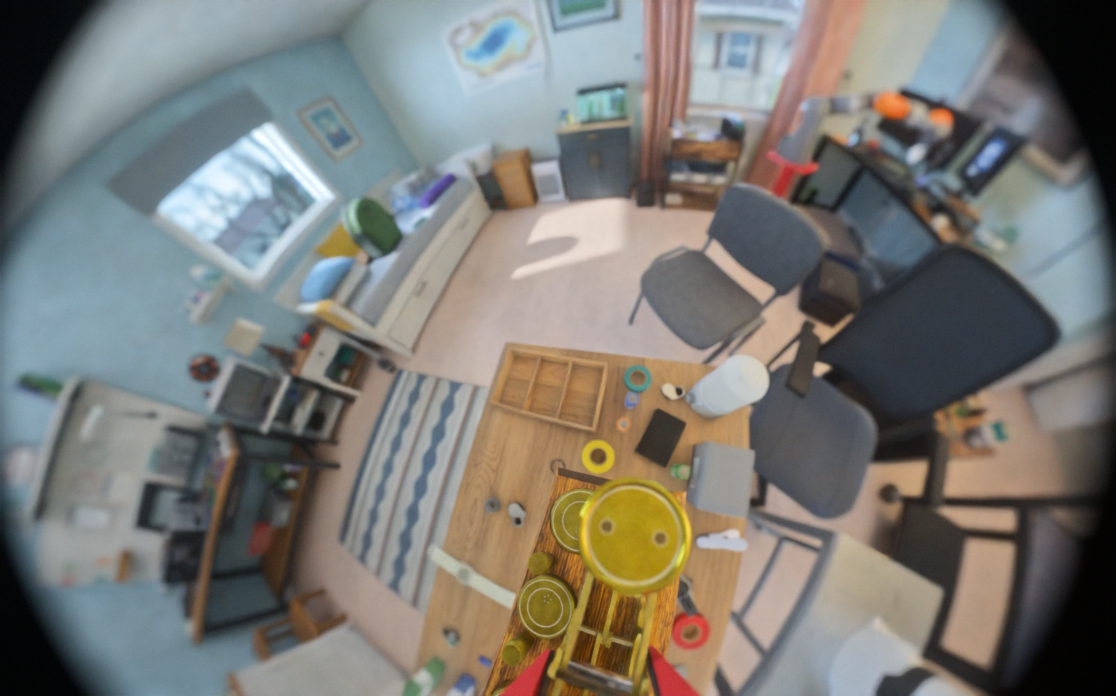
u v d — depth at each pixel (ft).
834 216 4.401
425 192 6.004
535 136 6.048
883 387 1.201
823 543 0.760
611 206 6.579
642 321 4.452
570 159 5.734
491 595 1.080
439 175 6.564
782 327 3.587
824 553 0.713
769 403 1.904
